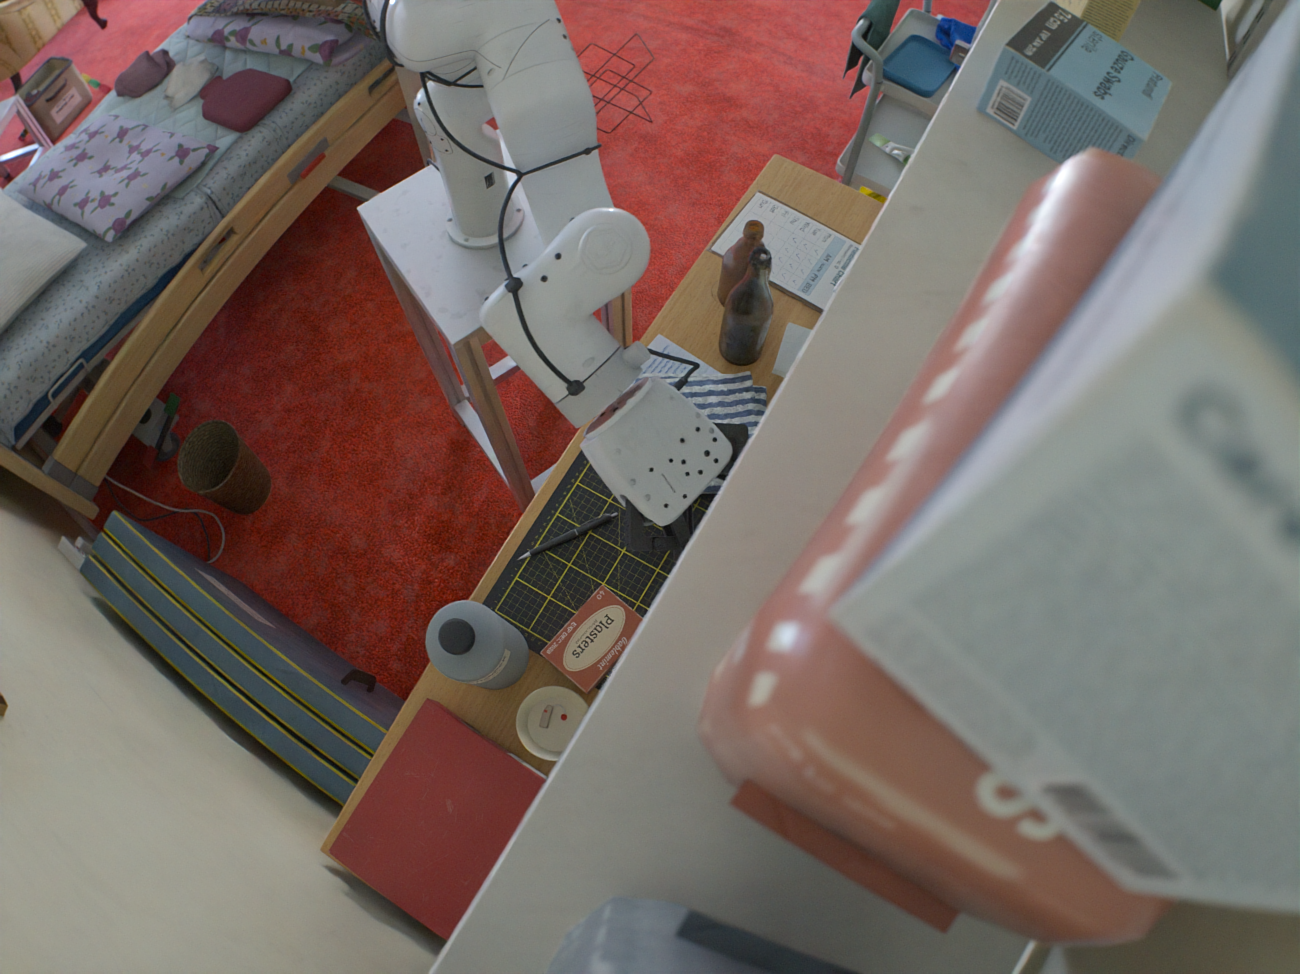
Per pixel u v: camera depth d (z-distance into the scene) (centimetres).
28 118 207.0
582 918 27.8
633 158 231.5
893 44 151.4
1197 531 5.3
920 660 12.3
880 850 16.8
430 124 90.0
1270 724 5.9
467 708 95.7
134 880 50.6
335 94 172.6
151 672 114.8
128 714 88.0
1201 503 5.1
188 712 110.7
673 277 217.0
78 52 267.4
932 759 14.0
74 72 228.7
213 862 66.8
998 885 14.0
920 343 36.3
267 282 214.5
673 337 113.1
